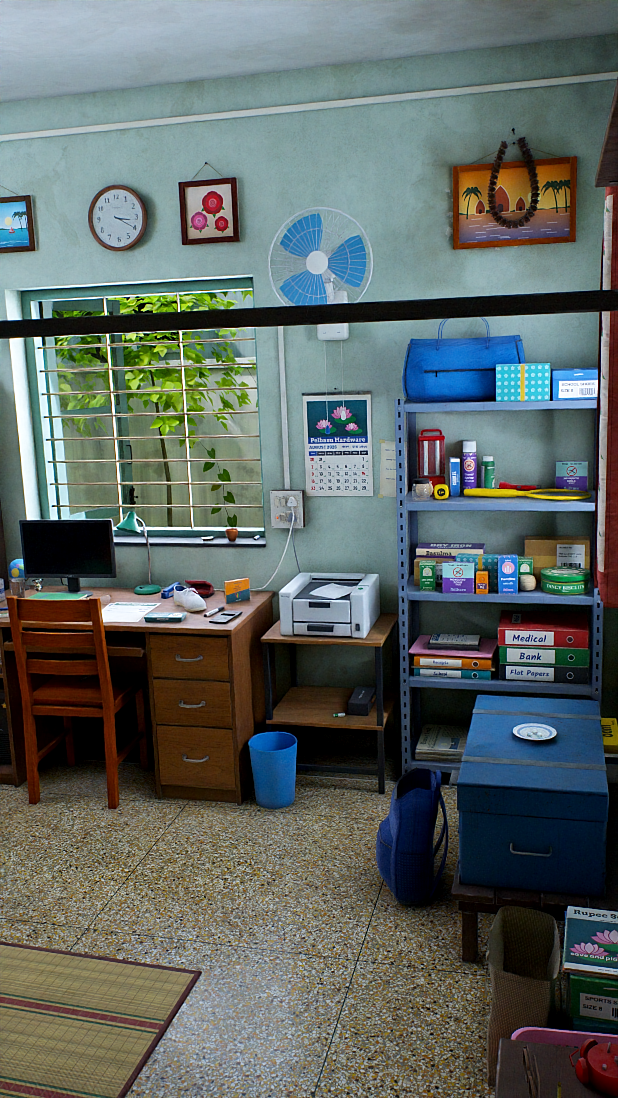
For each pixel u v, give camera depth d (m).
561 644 3.914
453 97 3.897
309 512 4.392
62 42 3.561
